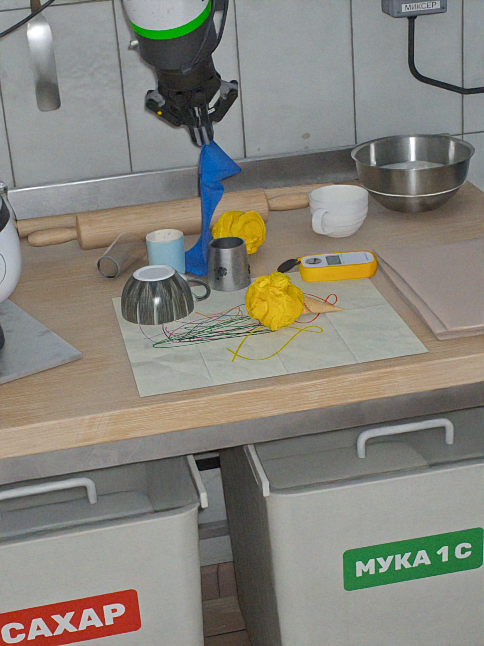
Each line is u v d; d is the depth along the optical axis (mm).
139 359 1535
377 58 2102
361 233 1899
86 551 1522
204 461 2337
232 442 1476
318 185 2051
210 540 2414
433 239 1854
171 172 2081
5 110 2006
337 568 1617
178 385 1461
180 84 1551
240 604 2239
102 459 1449
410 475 1566
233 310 1656
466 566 1657
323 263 1732
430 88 2143
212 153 1675
